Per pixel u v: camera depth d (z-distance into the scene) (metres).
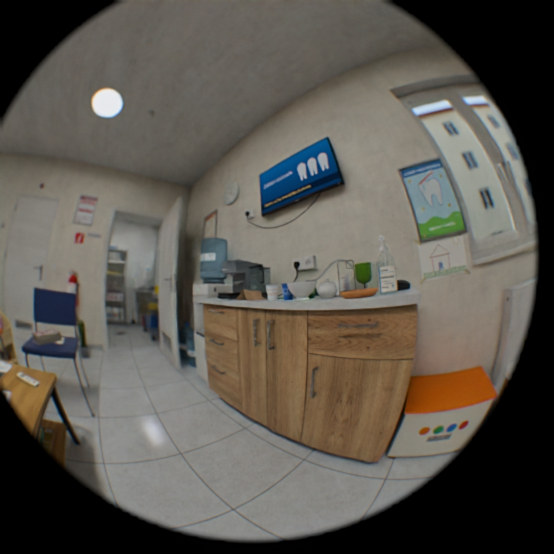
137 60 0.661
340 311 0.560
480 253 0.379
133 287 3.925
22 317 0.740
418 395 0.354
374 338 0.448
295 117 1.371
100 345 1.614
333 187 1.017
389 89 0.656
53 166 1.257
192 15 0.374
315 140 1.198
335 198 1.060
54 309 0.697
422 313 0.587
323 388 0.535
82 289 1.617
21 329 0.673
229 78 1.133
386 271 0.506
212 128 1.798
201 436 0.637
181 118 1.562
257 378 0.795
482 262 0.321
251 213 1.617
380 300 0.445
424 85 0.429
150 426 0.615
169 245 2.086
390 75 0.601
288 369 0.673
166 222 2.431
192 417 0.821
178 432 0.633
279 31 0.611
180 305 2.649
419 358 0.532
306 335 0.644
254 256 1.579
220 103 1.440
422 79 0.393
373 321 0.464
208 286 1.449
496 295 0.222
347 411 0.431
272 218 1.469
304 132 1.284
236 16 0.454
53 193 1.323
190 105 1.404
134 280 3.968
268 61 0.948
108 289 3.527
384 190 0.810
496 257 0.240
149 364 1.599
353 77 0.869
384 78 0.654
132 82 0.886
